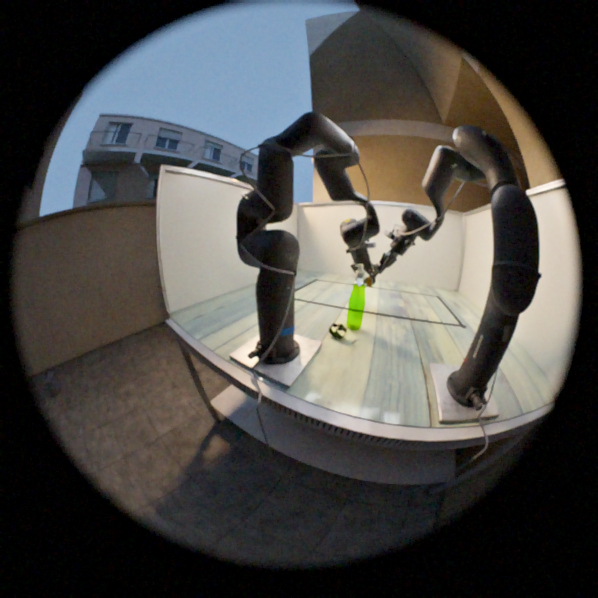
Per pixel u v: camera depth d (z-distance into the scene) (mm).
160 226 514
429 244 1046
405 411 213
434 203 331
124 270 1489
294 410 259
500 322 129
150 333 1774
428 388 249
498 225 99
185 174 559
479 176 178
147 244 1769
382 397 263
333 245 1471
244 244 372
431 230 398
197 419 811
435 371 281
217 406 793
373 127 1192
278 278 334
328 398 281
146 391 876
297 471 535
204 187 674
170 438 568
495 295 119
